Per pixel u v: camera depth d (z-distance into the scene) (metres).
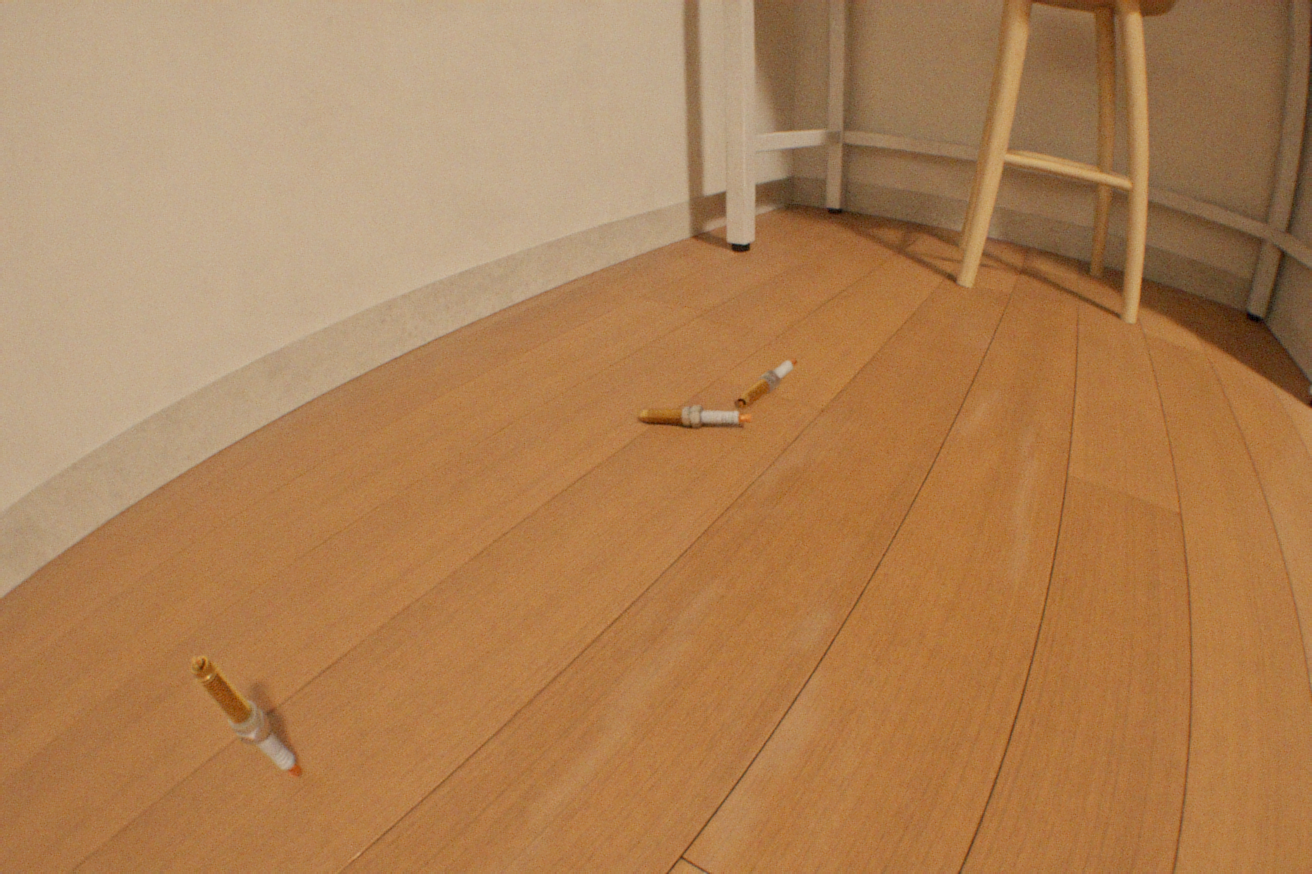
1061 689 0.213
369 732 0.208
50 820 0.124
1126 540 0.287
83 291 0.264
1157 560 0.270
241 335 0.394
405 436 0.409
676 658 0.247
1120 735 0.187
